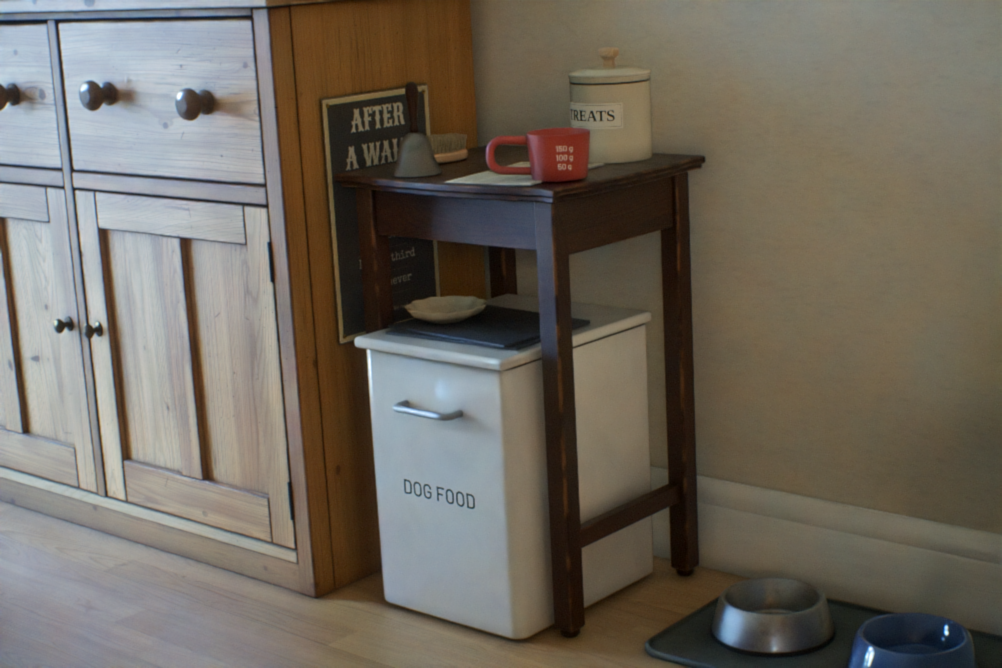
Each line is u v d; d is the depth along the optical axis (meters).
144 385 2.987
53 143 3.000
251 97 2.633
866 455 2.596
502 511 2.514
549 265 2.436
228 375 2.827
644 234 2.598
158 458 3.004
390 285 2.699
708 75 2.643
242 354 2.792
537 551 2.552
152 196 2.853
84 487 3.155
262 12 2.573
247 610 2.743
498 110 2.937
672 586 2.749
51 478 3.223
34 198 3.072
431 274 2.892
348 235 2.736
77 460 3.152
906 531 2.558
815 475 2.664
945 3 2.363
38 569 2.974
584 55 2.792
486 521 2.540
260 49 2.593
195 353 2.871
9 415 3.276
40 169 3.042
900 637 2.437
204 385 2.875
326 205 2.700
